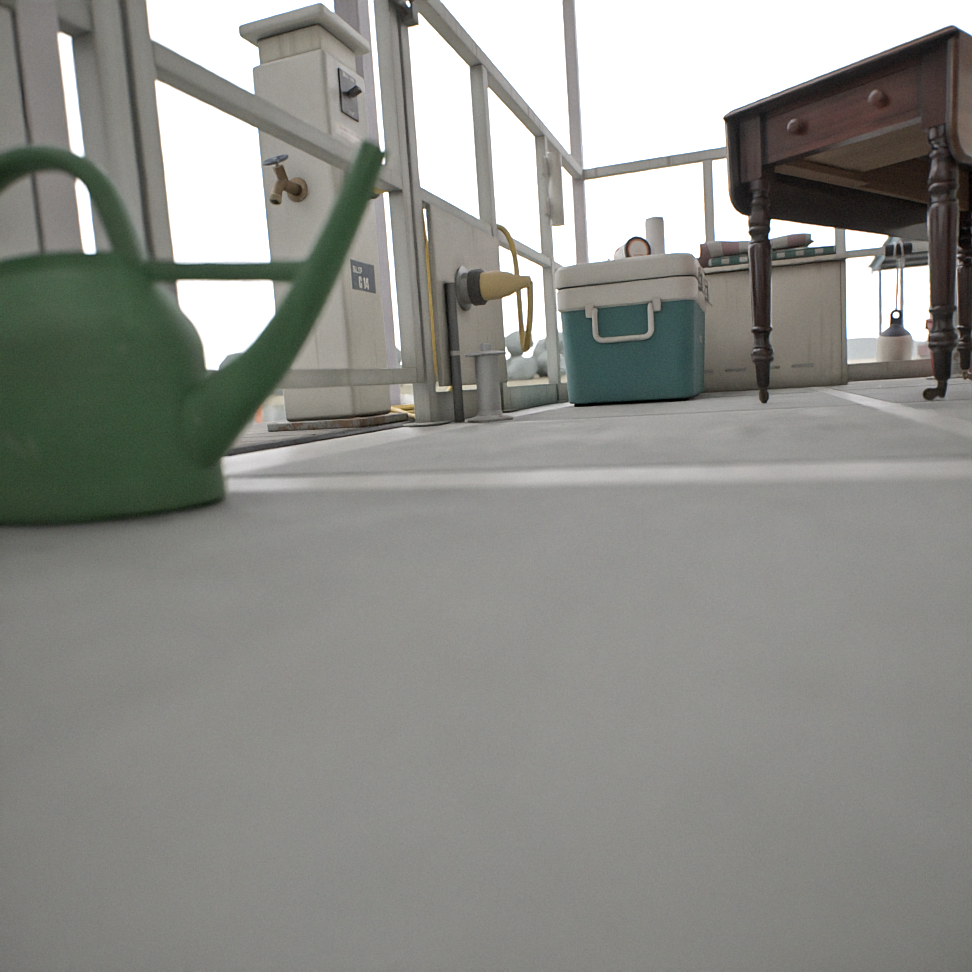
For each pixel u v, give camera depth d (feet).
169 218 2.817
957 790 0.400
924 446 1.978
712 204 9.578
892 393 5.253
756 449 2.186
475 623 0.749
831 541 0.990
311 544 1.214
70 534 1.483
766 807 0.399
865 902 0.322
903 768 0.426
